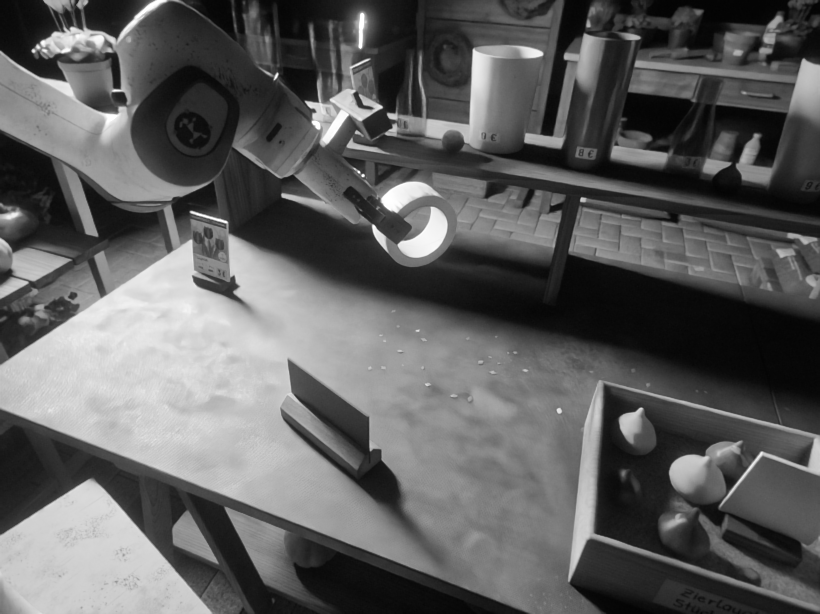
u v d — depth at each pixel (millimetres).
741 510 555
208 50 499
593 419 655
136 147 462
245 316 912
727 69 2372
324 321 908
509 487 648
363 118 568
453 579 553
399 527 599
